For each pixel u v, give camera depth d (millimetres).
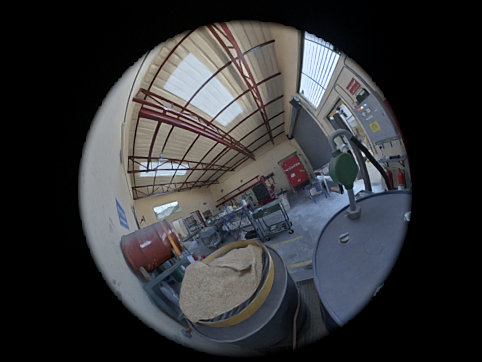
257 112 2897
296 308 125
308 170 5259
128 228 442
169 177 3858
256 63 871
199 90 1187
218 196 8816
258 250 384
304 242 1221
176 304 176
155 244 355
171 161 2770
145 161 1956
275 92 2020
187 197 6434
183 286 158
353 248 112
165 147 2214
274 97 2270
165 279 483
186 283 173
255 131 4205
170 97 956
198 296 143
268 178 5980
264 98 2262
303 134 3332
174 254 439
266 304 125
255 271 237
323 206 1754
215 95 1578
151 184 3165
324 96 835
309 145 3442
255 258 326
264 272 237
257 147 6174
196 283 187
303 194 3473
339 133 174
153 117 699
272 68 1050
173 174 3863
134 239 248
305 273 670
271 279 188
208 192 8789
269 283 172
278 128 4740
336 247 171
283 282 184
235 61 713
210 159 4754
